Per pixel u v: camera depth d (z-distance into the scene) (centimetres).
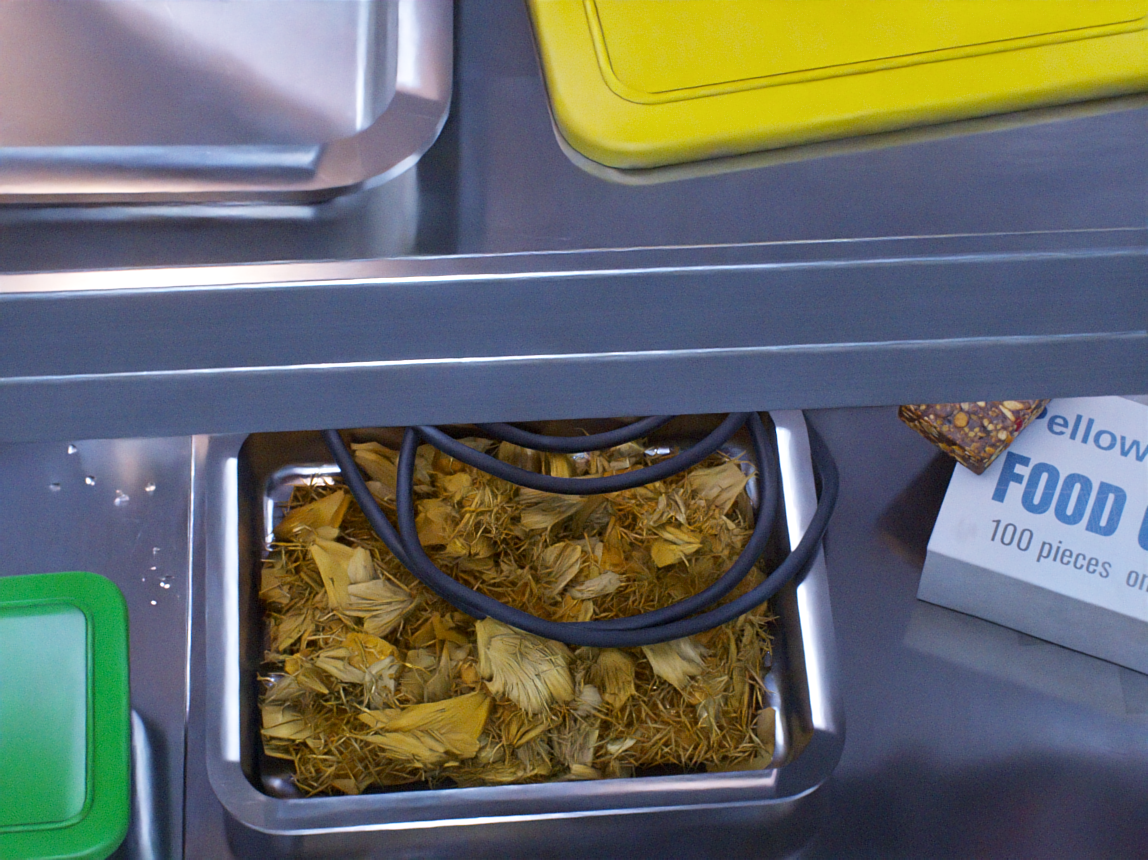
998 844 109.0
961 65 67.5
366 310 61.7
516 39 68.9
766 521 112.9
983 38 67.9
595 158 66.8
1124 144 67.4
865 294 62.3
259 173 62.3
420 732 107.7
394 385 64.6
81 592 106.8
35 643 105.6
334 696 110.5
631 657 110.5
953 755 110.9
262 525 115.4
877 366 65.1
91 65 67.8
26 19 68.5
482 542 112.6
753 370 64.9
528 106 67.8
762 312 62.7
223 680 108.4
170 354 62.8
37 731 103.7
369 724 108.1
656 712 109.2
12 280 60.7
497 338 63.0
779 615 113.1
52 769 102.9
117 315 61.3
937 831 109.2
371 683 109.0
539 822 109.2
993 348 64.6
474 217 66.0
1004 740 111.3
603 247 65.6
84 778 102.7
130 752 104.2
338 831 105.6
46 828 101.6
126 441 118.9
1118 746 111.2
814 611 110.3
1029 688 112.5
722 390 65.6
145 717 112.1
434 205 66.2
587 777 107.8
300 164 62.5
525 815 105.6
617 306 62.2
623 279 61.2
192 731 111.1
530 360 64.1
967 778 110.4
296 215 66.0
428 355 63.5
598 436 114.1
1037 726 111.7
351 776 108.6
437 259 61.2
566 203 66.3
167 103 67.2
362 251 65.5
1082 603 109.9
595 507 114.1
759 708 111.5
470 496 112.3
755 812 109.5
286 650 112.5
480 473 112.3
